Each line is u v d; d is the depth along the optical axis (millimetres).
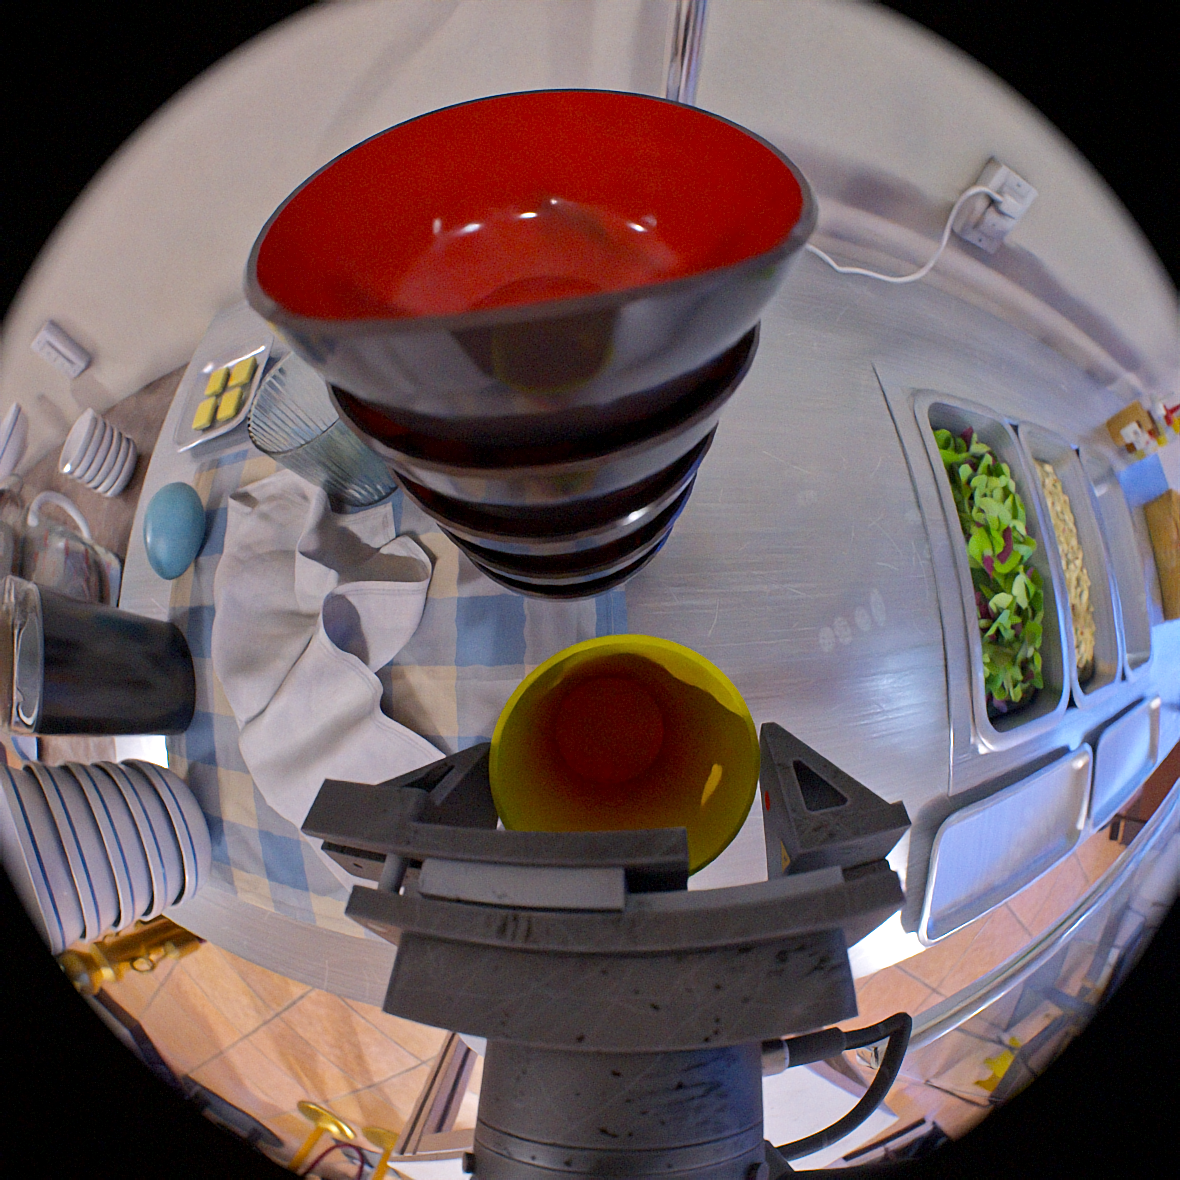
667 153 75
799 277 331
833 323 318
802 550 269
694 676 143
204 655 245
